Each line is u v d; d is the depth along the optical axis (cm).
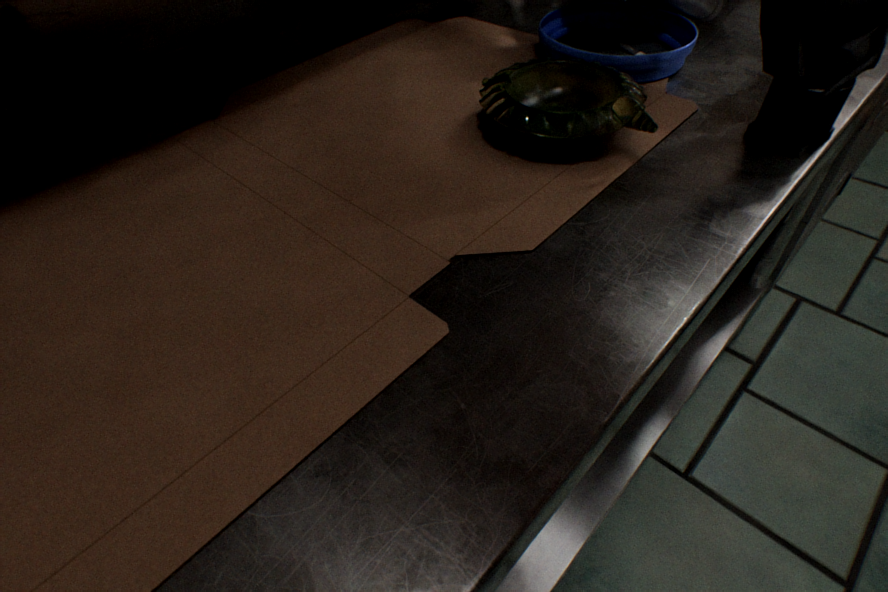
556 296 37.6
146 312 38.1
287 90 61.7
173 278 40.4
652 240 41.2
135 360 35.1
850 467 120.1
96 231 45.0
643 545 110.6
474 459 29.5
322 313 37.2
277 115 57.6
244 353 35.1
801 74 43.1
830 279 159.6
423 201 45.6
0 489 29.4
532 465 29.1
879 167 196.8
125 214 46.4
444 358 34.4
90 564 26.4
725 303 123.4
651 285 37.9
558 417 31.0
